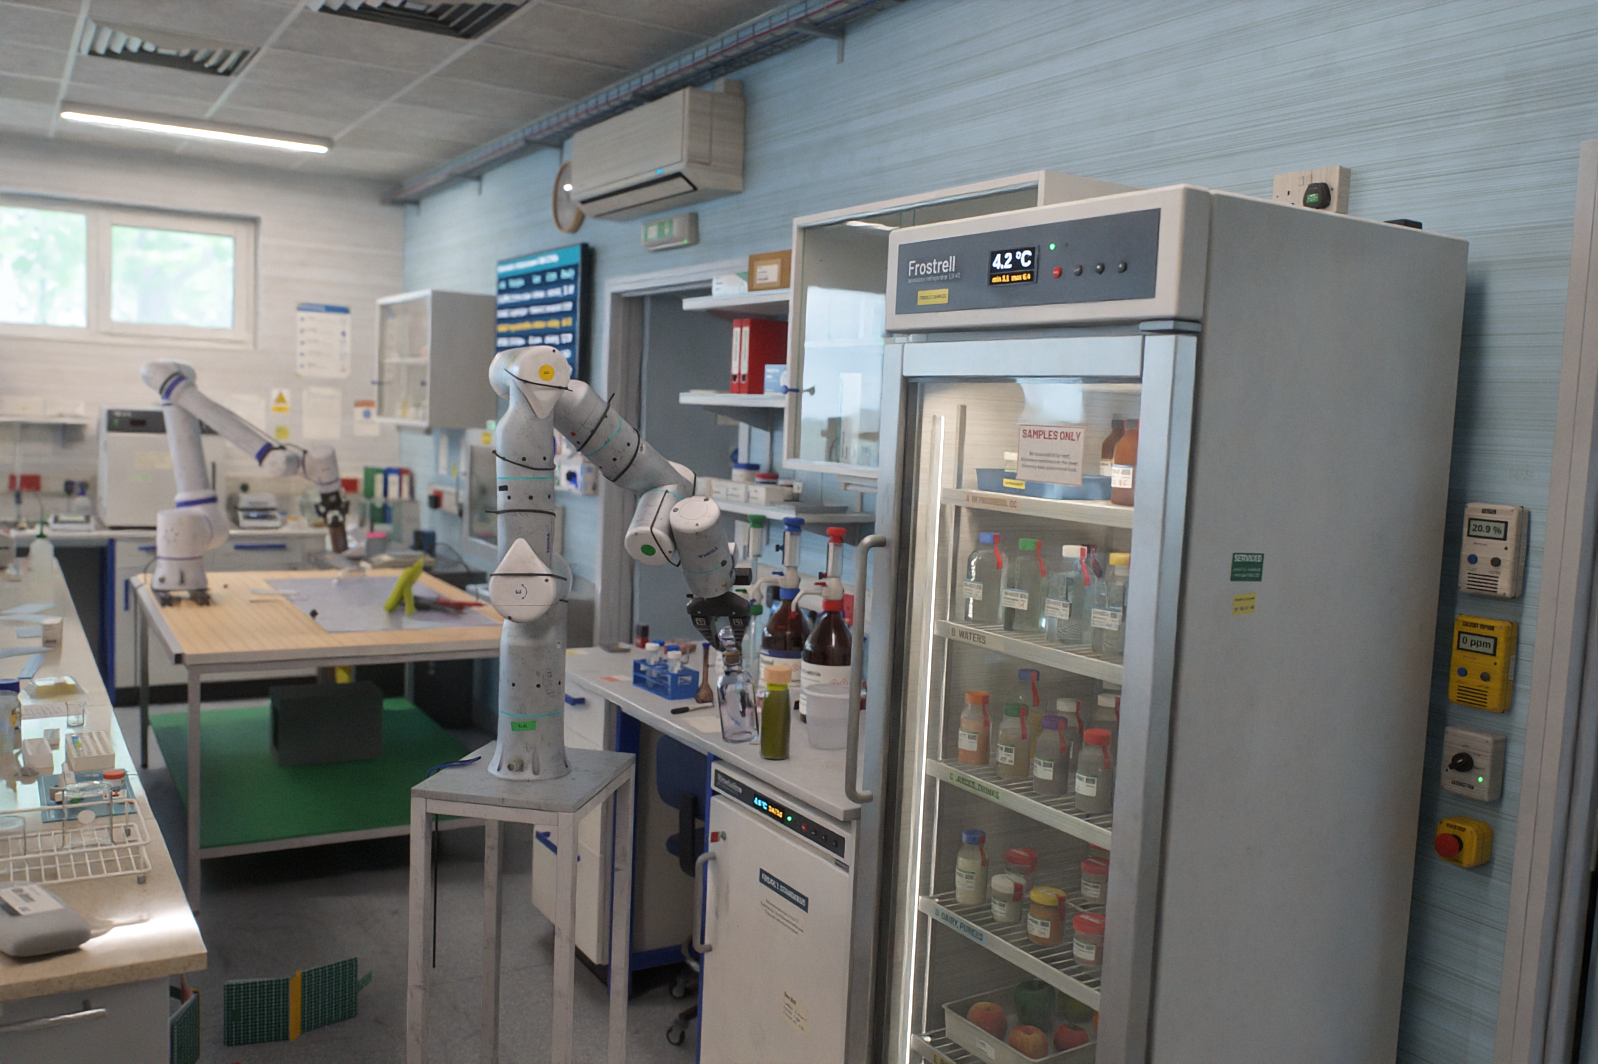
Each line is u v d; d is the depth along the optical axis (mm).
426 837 2393
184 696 6830
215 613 4700
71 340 6955
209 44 4787
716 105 4245
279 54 4916
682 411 5392
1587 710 2087
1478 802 2205
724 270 4419
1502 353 2164
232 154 7074
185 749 5118
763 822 2862
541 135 5561
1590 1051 2178
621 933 2698
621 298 5243
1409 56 2301
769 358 3877
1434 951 2273
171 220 7311
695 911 3014
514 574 2373
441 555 7028
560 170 5579
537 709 2469
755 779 2904
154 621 4547
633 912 3604
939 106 3437
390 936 3995
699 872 3005
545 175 5844
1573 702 2085
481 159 6123
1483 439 2194
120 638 6576
